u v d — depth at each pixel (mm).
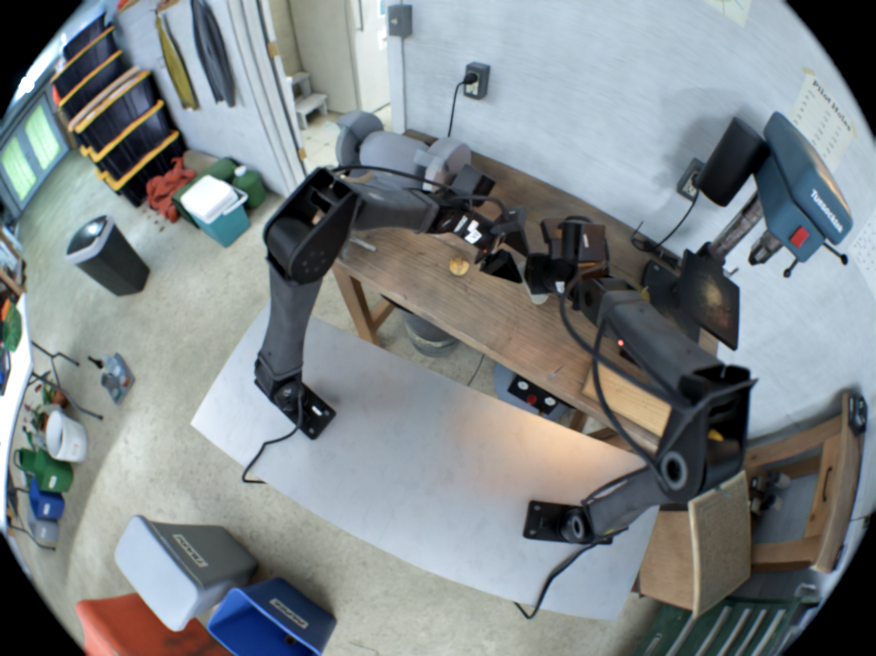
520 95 770
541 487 564
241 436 588
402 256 792
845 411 496
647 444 607
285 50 2031
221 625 740
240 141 1783
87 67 972
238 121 1599
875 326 322
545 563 498
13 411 579
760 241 375
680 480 229
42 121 2041
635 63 520
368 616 1046
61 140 3013
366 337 1477
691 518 713
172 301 1692
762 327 782
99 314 1637
